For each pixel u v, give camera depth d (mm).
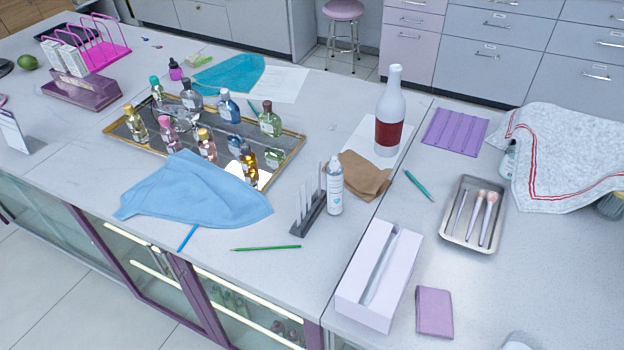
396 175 1109
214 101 1402
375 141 1145
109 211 1053
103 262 1790
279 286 878
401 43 2758
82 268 2000
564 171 1035
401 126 1086
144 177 1140
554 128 1044
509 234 954
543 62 2408
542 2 2204
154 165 1175
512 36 2393
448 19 2502
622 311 810
